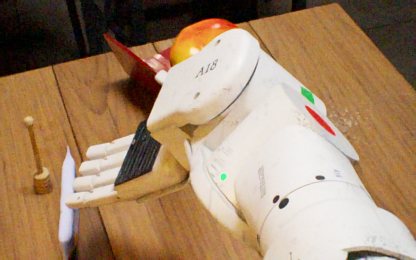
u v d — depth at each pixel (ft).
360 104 3.460
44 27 8.546
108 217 3.003
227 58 1.938
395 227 1.403
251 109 1.930
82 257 2.857
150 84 3.414
